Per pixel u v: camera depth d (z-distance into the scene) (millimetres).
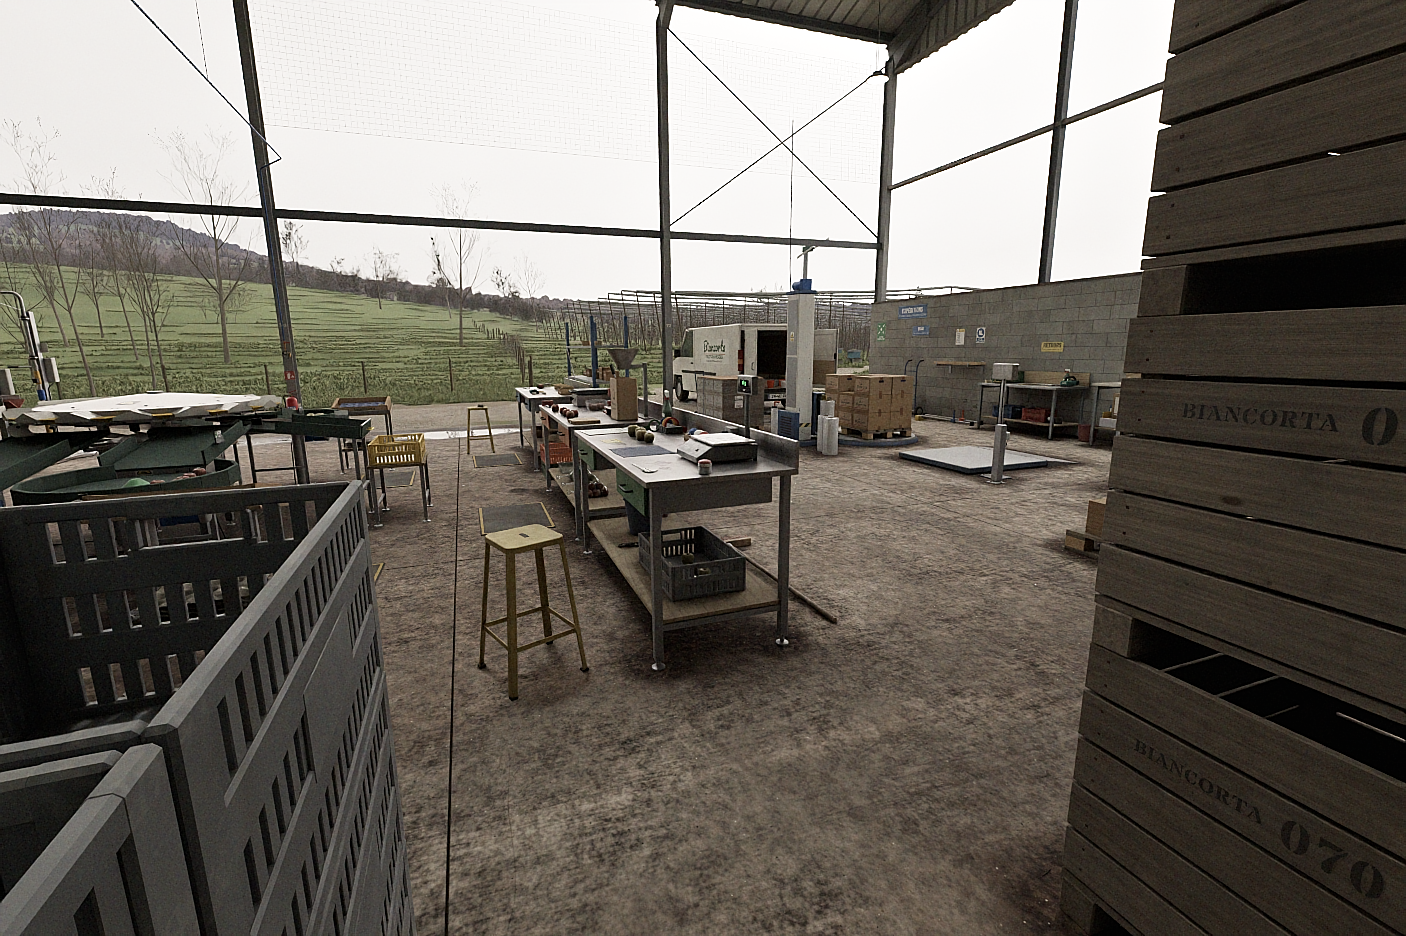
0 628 704
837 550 4384
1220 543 1180
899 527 4917
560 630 3192
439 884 1683
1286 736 1106
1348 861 1038
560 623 3273
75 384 23737
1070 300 9523
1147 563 1310
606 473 5999
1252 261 1165
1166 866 1324
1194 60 1156
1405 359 929
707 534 3506
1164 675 1302
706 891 1652
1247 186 1096
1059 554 4246
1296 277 1320
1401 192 919
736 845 1803
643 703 2528
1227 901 1218
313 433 4853
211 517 3509
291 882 433
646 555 3333
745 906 1606
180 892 284
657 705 2513
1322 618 1044
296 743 487
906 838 1821
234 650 369
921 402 12818
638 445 3553
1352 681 1014
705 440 3026
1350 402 990
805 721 2394
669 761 2172
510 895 1647
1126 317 8744
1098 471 6955
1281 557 1092
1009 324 10614
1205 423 1187
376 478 7015
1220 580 1184
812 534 4762
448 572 4043
